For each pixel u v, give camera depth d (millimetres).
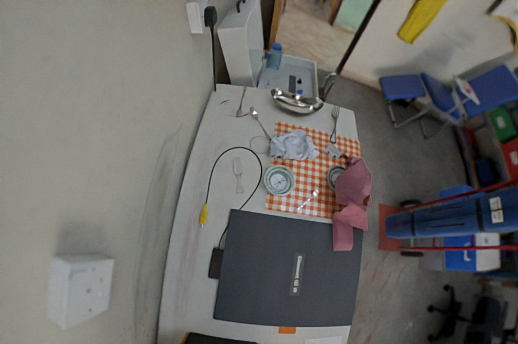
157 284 433
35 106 92
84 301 149
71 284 132
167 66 301
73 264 138
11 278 80
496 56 575
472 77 910
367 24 995
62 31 85
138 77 230
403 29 869
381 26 961
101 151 198
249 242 443
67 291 126
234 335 397
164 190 427
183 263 438
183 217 468
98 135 185
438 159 1462
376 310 1062
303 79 829
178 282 425
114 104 199
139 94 247
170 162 434
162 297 412
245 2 477
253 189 497
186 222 465
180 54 333
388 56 1208
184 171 548
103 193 216
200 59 452
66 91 120
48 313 114
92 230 199
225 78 821
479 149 1377
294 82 817
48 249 127
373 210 1257
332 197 502
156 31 224
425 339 979
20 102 76
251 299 408
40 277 113
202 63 477
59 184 139
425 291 1099
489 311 570
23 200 97
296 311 405
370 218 1240
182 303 411
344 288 424
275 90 562
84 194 179
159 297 449
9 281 78
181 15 272
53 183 131
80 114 148
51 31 75
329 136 555
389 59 1234
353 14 1653
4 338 58
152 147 333
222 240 459
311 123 565
